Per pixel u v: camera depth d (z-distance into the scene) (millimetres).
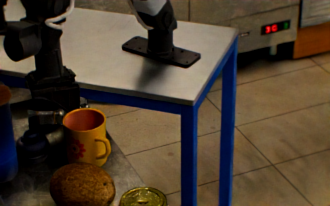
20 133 1766
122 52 2010
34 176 1629
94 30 2123
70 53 2020
